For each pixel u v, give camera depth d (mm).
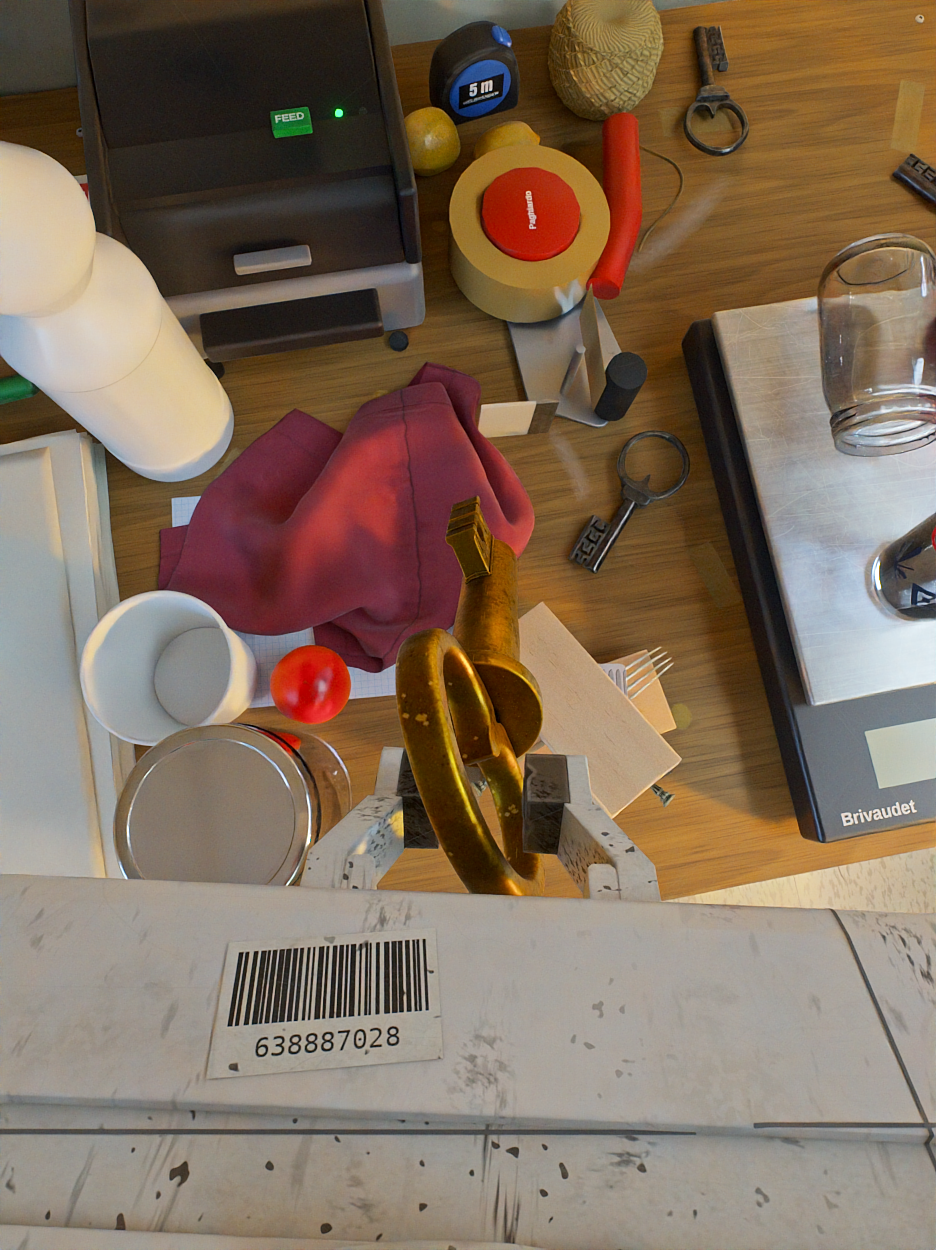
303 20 509
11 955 134
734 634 617
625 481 622
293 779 428
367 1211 108
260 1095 117
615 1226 107
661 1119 116
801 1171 113
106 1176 110
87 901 142
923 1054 124
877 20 722
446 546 602
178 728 567
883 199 689
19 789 551
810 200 687
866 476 580
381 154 505
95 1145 113
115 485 625
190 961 134
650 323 662
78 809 550
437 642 180
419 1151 114
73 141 678
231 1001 128
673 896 582
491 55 630
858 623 560
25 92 700
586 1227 107
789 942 140
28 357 438
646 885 158
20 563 580
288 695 552
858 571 567
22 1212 106
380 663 602
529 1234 106
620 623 617
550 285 600
